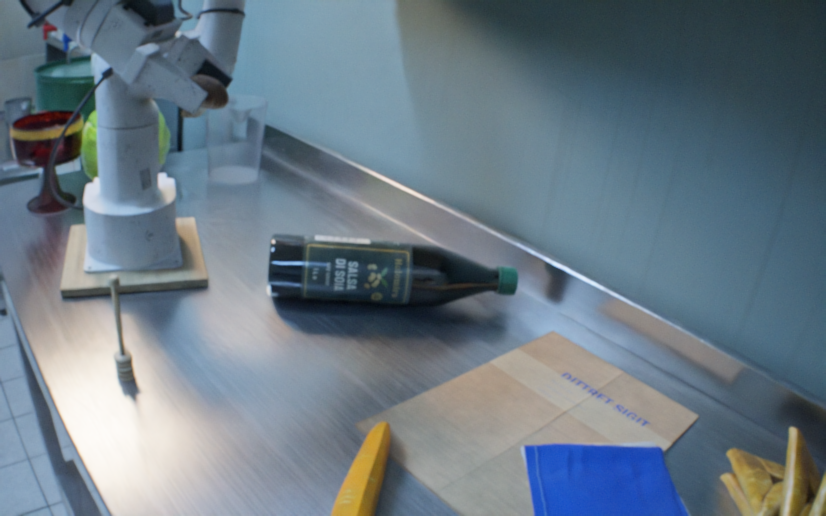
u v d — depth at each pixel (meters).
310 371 0.633
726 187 0.634
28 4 0.455
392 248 0.739
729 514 0.493
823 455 0.557
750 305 0.638
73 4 0.438
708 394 0.662
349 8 1.025
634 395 0.649
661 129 0.678
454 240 0.916
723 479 0.531
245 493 0.472
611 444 0.559
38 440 1.552
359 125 1.070
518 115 0.826
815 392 0.588
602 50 0.709
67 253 0.752
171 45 0.510
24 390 1.725
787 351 0.610
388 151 1.031
